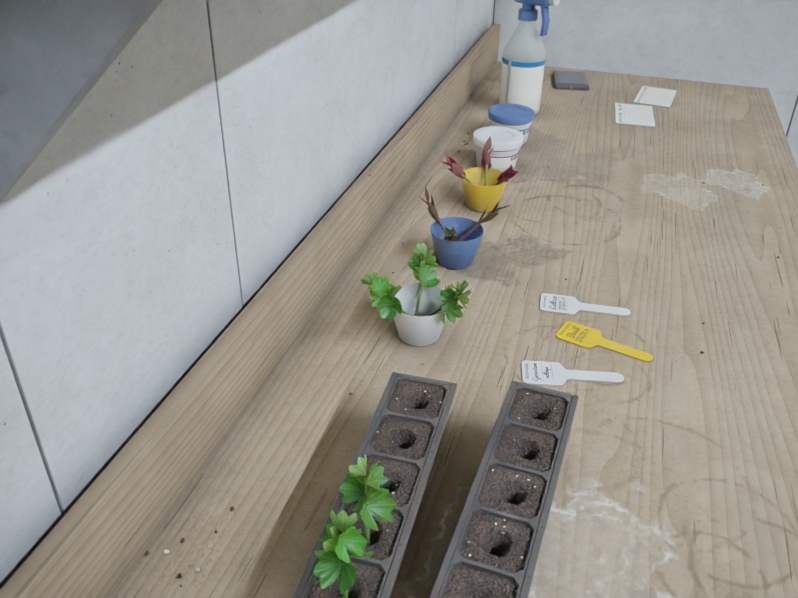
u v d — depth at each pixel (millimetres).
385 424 663
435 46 1366
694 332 886
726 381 810
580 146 1382
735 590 589
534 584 592
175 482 646
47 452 522
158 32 563
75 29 327
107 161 532
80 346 538
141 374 621
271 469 693
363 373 814
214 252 705
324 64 882
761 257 1041
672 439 733
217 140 675
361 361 832
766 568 607
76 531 521
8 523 496
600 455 714
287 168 832
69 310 520
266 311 770
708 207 1173
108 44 326
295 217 877
